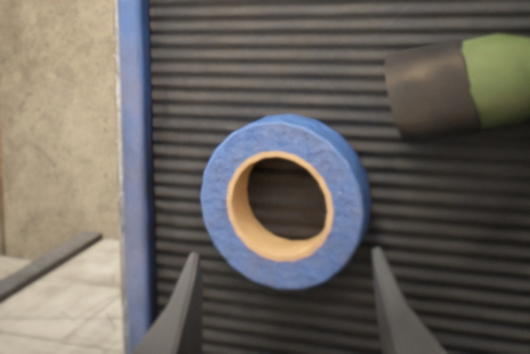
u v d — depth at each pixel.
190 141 0.344
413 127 0.279
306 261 0.306
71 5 1.511
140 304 0.347
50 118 1.536
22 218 1.567
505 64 0.267
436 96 0.274
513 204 0.295
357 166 0.308
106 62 1.485
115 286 1.251
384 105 0.312
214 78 0.339
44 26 1.535
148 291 0.346
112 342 1.054
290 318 0.329
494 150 0.297
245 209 0.329
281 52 0.327
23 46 1.555
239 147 0.315
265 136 0.311
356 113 0.316
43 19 1.536
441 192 0.304
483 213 0.299
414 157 0.308
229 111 0.337
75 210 1.520
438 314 0.306
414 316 0.238
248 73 0.333
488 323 0.299
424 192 0.307
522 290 0.294
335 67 0.319
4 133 1.578
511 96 0.266
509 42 0.272
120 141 0.430
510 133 0.294
